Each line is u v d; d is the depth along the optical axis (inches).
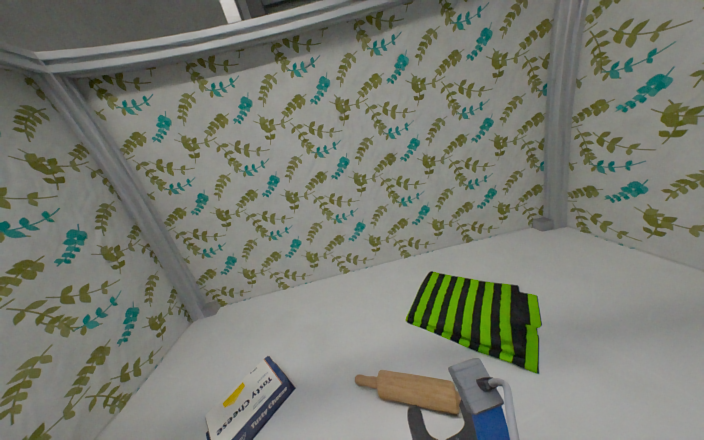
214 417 18.53
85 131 25.78
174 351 28.54
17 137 21.79
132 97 26.15
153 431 20.85
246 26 23.61
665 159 22.71
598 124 26.24
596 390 16.23
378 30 25.75
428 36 26.25
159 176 28.58
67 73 24.36
